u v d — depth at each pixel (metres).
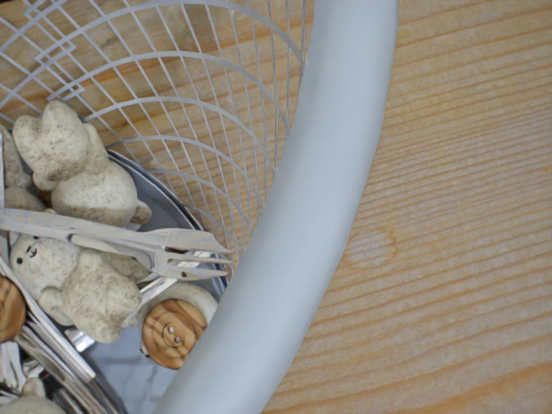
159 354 0.454
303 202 0.149
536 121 0.532
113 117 0.535
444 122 0.532
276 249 0.147
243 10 0.288
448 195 0.518
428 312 0.499
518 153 0.526
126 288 0.434
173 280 0.468
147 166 0.525
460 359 0.491
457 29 0.550
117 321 0.440
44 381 0.479
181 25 0.552
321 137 0.152
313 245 0.147
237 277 0.150
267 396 0.144
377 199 0.518
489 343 0.493
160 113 0.535
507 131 0.530
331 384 0.488
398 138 0.529
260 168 0.524
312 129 0.154
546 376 0.487
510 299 0.500
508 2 0.555
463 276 0.504
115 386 0.488
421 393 0.486
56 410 0.422
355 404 0.484
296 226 0.147
